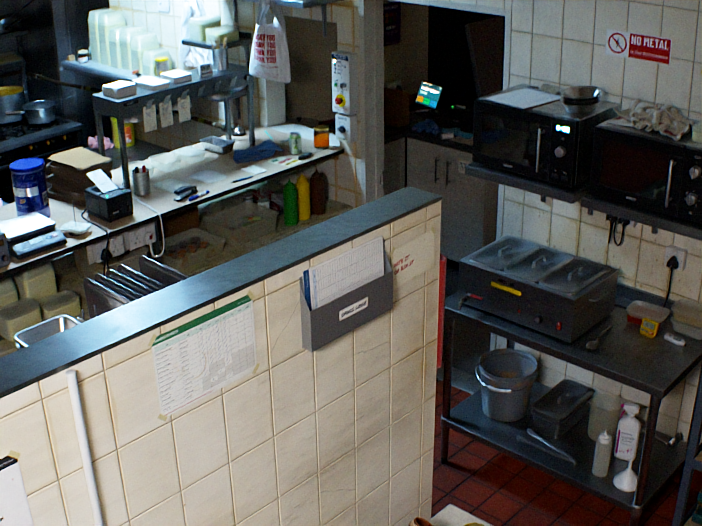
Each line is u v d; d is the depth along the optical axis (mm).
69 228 4067
